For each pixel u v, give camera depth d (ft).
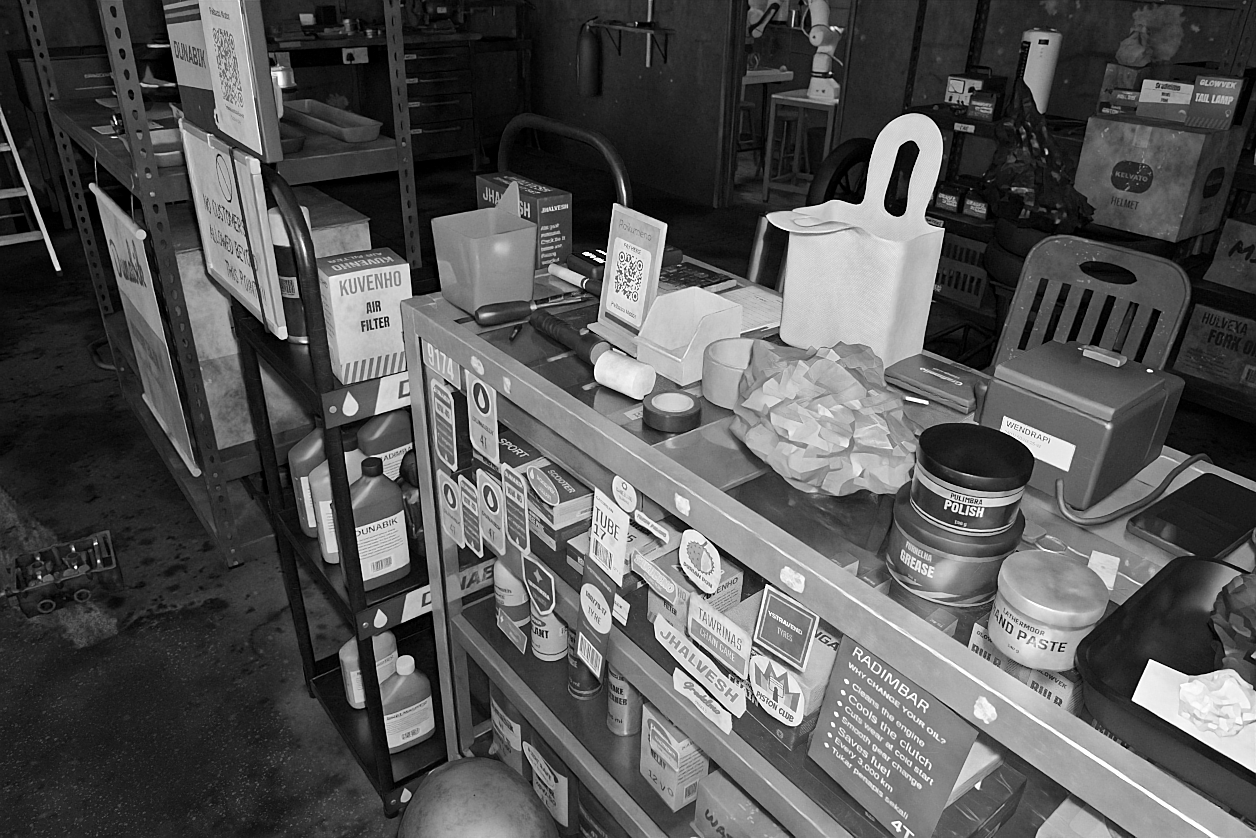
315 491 4.945
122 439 9.376
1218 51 10.488
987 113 11.564
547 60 21.192
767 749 2.990
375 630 4.747
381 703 5.019
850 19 14.334
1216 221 8.312
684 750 3.615
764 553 2.495
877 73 14.272
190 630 6.839
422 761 5.669
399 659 5.570
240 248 4.240
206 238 4.731
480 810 3.736
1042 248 7.672
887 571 3.859
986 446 2.209
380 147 6.919
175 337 6.478
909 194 3.403
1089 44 11.622
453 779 3.897
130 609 7.032
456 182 19.437
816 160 20.868
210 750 5.835
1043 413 2.622
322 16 18.239
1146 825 1.772
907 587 2.297
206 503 8.018
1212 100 7.721
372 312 4.296
